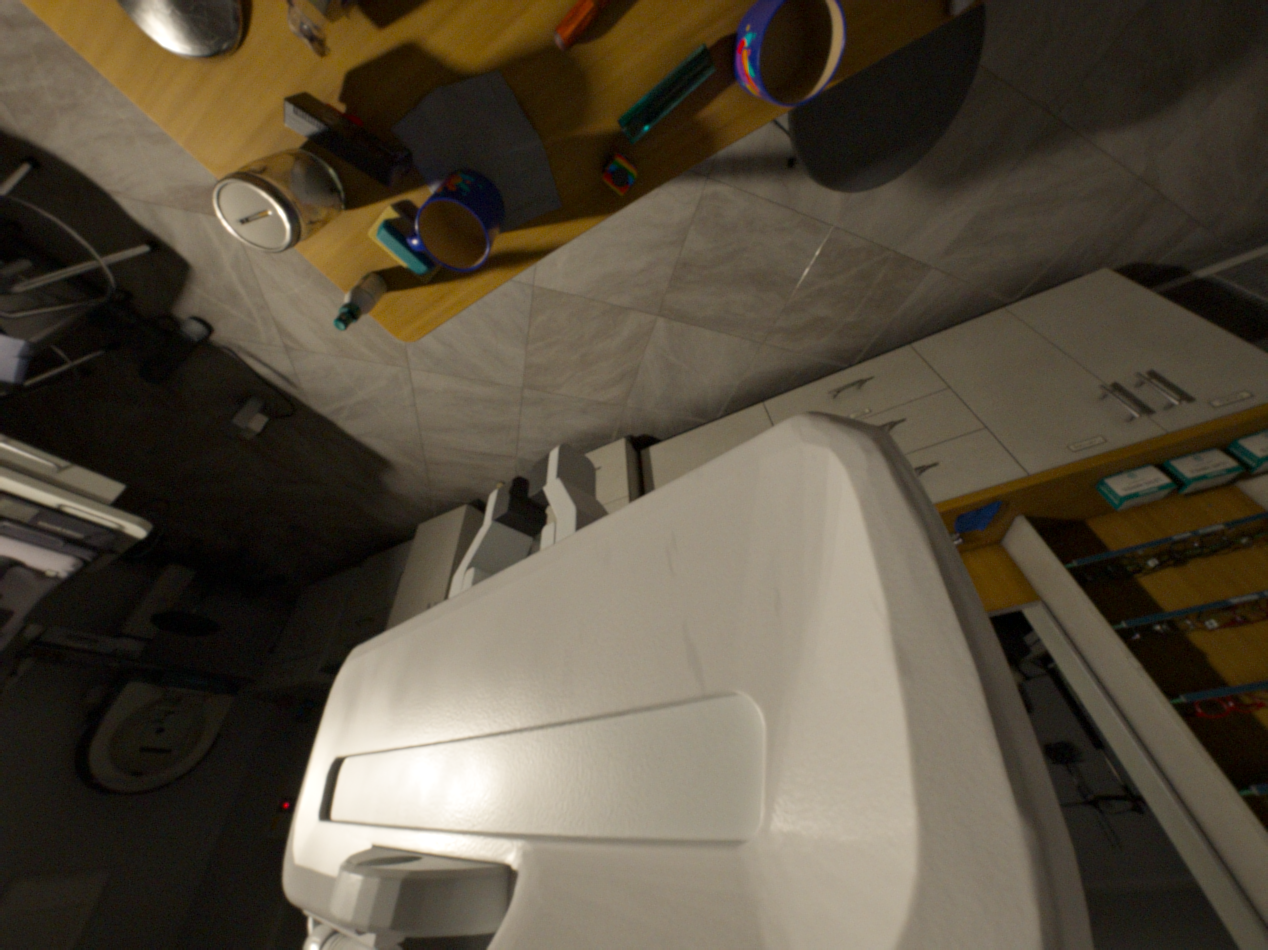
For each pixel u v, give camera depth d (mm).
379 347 1424
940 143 1032
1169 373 998
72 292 1092
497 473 2045
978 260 1303
